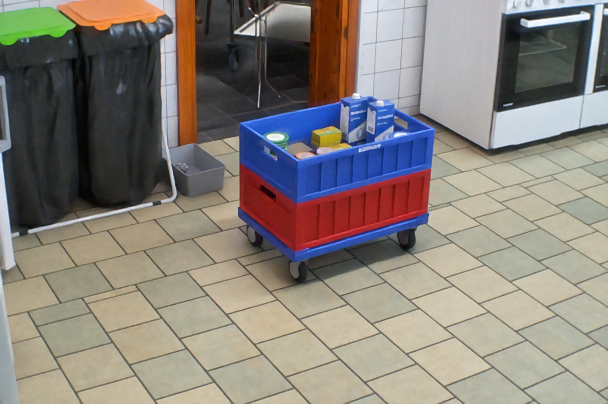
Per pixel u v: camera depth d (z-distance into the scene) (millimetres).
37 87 3637
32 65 3544
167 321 3290
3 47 3451
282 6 6139
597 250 3786
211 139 4728
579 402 2903
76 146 3823
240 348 3158
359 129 3740
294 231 3381
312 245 3443
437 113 4893
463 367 3077
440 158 4578
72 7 3788
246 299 3428
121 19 3653
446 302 3430
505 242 3838
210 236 3840
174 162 4374
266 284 3523
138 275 3559
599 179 4402
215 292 3466
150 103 3900
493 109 4507
